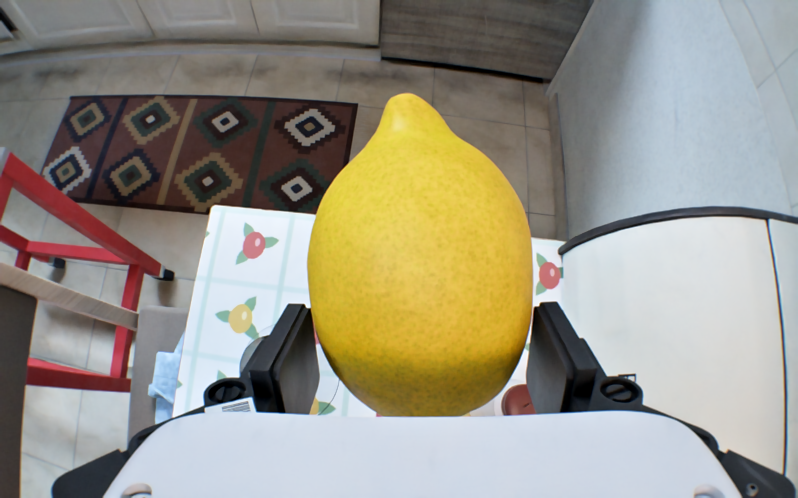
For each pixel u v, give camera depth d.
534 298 0.515
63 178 1.339
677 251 0.386
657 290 0.388
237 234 0.523
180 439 0.064
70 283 1.227
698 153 0.674
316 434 0.066
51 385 0.690
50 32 1.288
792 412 0.299
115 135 1.401
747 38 0.525
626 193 0.941
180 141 1.400
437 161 0.114
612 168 1.018
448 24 1.250
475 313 0.108
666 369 0.359
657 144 0.814
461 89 1.520
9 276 0.468
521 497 0.052
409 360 0.109
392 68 1.536
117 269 1.253
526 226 0.124
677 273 0.380
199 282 0.501
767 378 0.315
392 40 1.341
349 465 0.059
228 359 0.475
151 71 1.503
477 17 1.209
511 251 0.113
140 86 1.479
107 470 0.079
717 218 0.375
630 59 0.927
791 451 0.287
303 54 1.532
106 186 1.337
